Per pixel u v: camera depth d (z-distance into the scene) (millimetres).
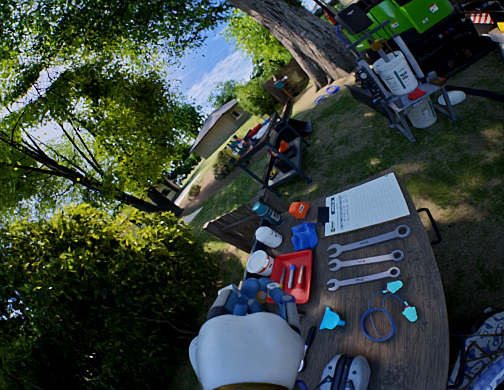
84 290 1156
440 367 111
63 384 627
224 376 66
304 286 526
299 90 7626
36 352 625
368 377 190
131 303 1325
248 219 1536
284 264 668
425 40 876
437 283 239
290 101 7012
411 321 230
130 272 1469
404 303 261
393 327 242
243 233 1856
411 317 226
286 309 148
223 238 1875
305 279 543
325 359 300
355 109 2416
